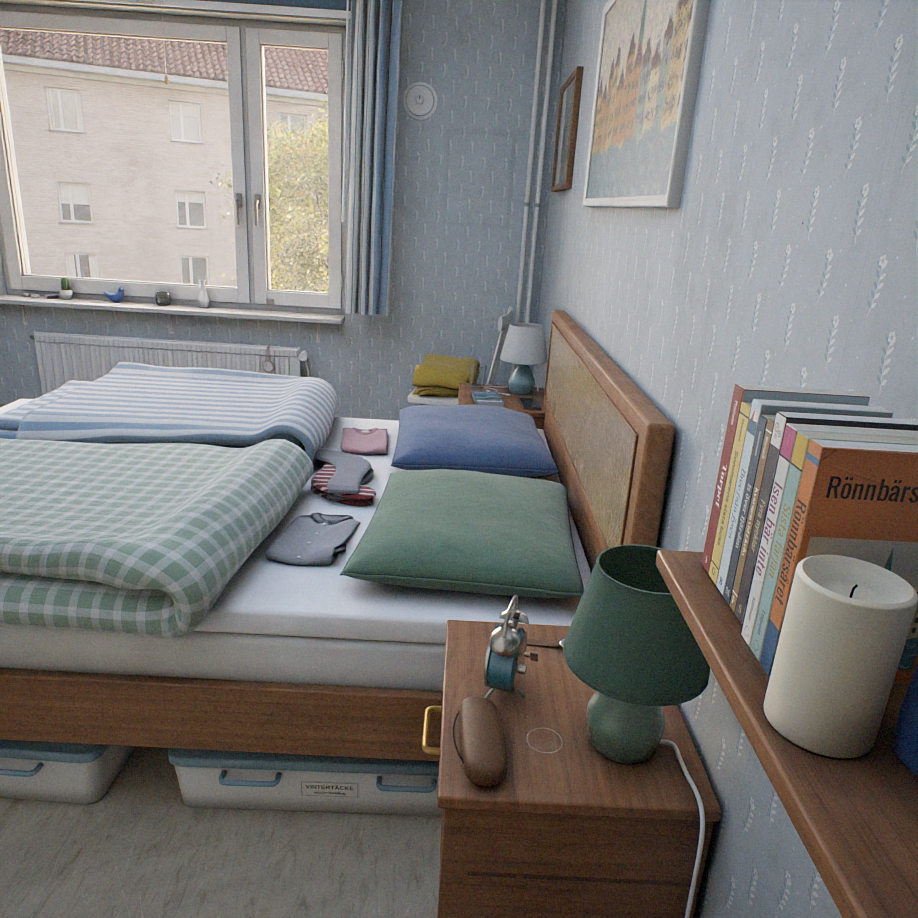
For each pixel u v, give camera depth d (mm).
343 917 1395
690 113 1288
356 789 1600
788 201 887
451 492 1764
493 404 2839
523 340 2944
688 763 1031
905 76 660
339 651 1453
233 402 2391
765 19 991
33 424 2109
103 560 1299
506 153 3473
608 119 2010
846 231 748
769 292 927
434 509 1669
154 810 1608
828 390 633
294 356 3714
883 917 347
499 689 1111
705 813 952
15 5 3362
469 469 2138
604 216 2075
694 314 1221
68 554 1308
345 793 1605
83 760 1548
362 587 1536
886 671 430
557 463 2357
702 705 1079
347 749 1496
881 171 690
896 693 518
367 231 3364
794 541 499
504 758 978
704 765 1057
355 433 2511
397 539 1529
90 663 1464
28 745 1562
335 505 1941
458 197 3539
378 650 1453
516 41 3317
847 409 580
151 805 1621
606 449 1570
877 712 442
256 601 1458
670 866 993
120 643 1448
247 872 1475
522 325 3073
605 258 2024
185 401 2367
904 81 662
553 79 3368
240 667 1466
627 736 996
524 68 3354
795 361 844
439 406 2542
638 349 1590
